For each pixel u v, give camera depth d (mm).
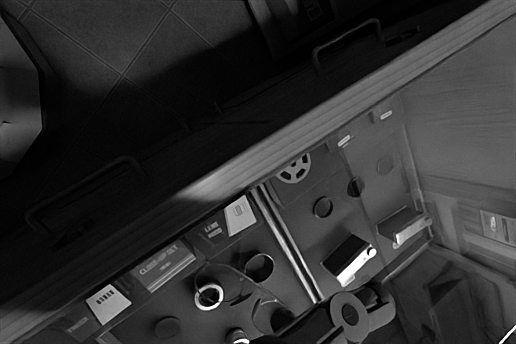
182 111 1003
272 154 176
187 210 162
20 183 861
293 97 295
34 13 788
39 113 691
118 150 949
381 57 229
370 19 358
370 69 205
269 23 966
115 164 279
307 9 886
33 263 196
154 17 902
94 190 477
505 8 229
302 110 191
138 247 156
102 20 850
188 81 988
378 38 373
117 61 889
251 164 172
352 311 91
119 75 900
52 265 150
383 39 372
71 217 314
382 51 281
